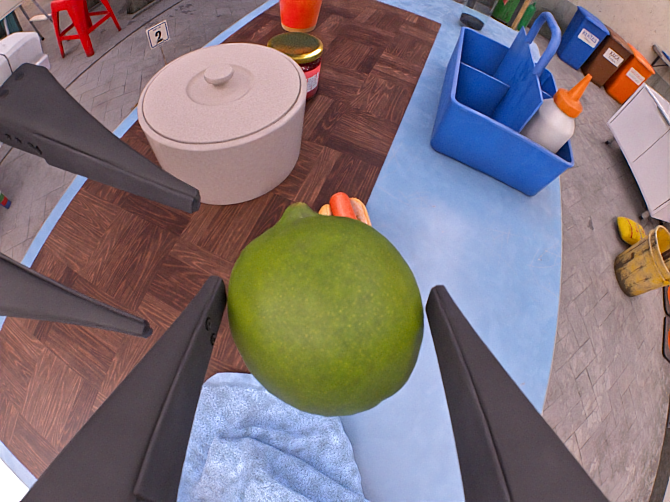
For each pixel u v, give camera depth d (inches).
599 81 87.30
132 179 3.52
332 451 8.69
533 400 10.89
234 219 12.09
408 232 13.03
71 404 8.27
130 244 11.04
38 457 6.98
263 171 11.26
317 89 15.70
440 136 14.07
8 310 2.30
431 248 12.90
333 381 3.10
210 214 12.03
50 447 7.34
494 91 14.93
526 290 12.83
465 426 2.53
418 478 9.30
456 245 13.15
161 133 9.06
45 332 9.02
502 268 13.07
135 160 3.50
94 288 10.12
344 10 20.24
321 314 3.04
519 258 13.43
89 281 10.18
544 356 11.72
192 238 11.53
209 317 3.32
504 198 14.71
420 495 9.04
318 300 3.07
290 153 11.91
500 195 14.74
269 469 7.75
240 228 11.98
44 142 2.95
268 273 3.26
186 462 8.10
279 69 10.83
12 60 2.65
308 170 13.46
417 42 19.54
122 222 11.32
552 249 14.01
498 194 14.74
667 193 48.86
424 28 20.82
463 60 17.98
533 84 11.32
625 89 82.39
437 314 3.61
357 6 20.88
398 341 3.26
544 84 16.46
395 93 16.48
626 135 60.11
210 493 7.39
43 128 2.90
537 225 14.43
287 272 3.20
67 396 8.34
